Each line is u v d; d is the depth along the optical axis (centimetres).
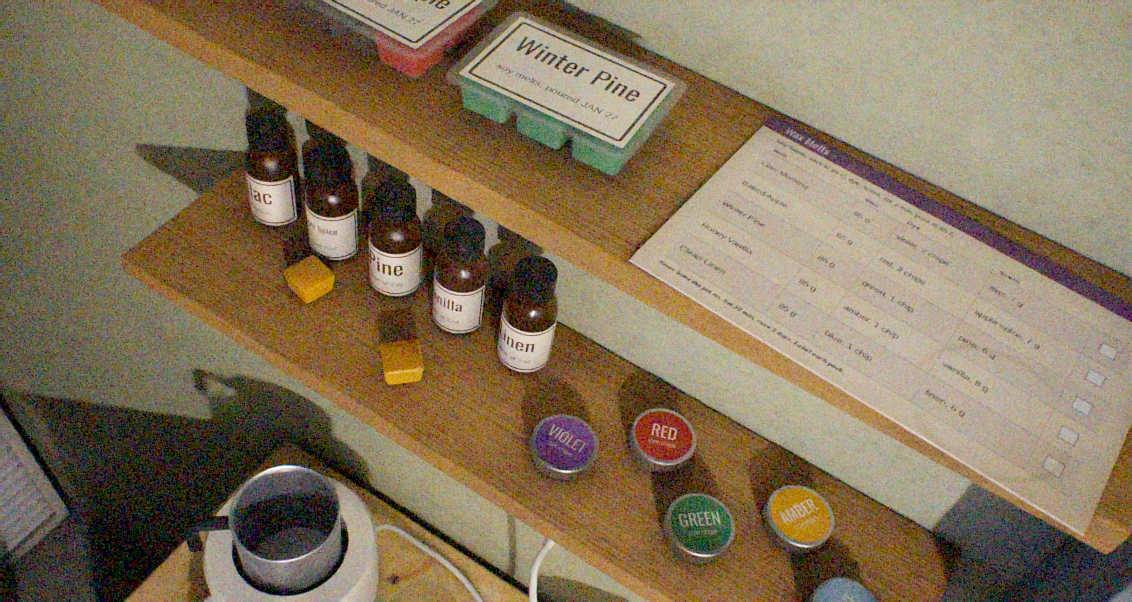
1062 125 46.9
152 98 88.5
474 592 108.6
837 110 52.8
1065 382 44.8
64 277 127.0
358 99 51.0
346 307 75.6
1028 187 49.8
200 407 130.5
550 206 47.9
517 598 109.4
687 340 70.8
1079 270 49.6
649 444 69.3
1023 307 47.4
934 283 47.7
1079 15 43.5
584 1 57.0
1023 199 50.4
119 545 197.0
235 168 88.5
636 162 50.6
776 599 65.1
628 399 73.5
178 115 88.0
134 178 99.9
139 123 92.5
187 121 87.8
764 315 45.1
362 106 50.7
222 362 117.3
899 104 50.7
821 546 66.7
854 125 52.8
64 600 189.1
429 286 77.8
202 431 135.8
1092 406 44.1
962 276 48.2
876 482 69.7
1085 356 45.9
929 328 45.8
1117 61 43.9
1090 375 45.3
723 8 52.6
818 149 52.8
